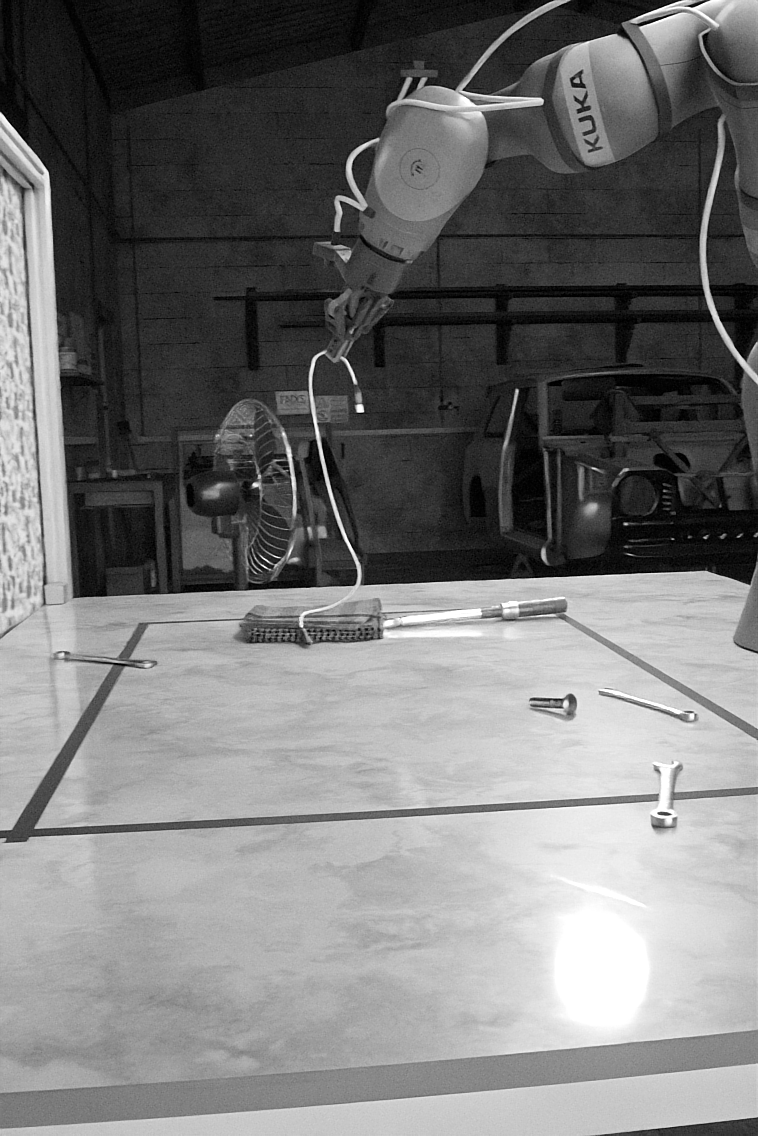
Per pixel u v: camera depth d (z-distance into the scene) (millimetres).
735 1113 547
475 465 8480
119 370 9621
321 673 1375
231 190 9788
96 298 8237
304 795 909
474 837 803
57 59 6765
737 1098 546
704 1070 542
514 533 7577
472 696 1233
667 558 5455
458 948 629
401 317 9662
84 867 765
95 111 8560
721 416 10346
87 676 1395
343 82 9776
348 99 9801
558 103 1205
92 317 8011
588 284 10270
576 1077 524
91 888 728
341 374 10113
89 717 1185
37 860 780
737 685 1245
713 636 1538
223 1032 545
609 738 1049
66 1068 515
